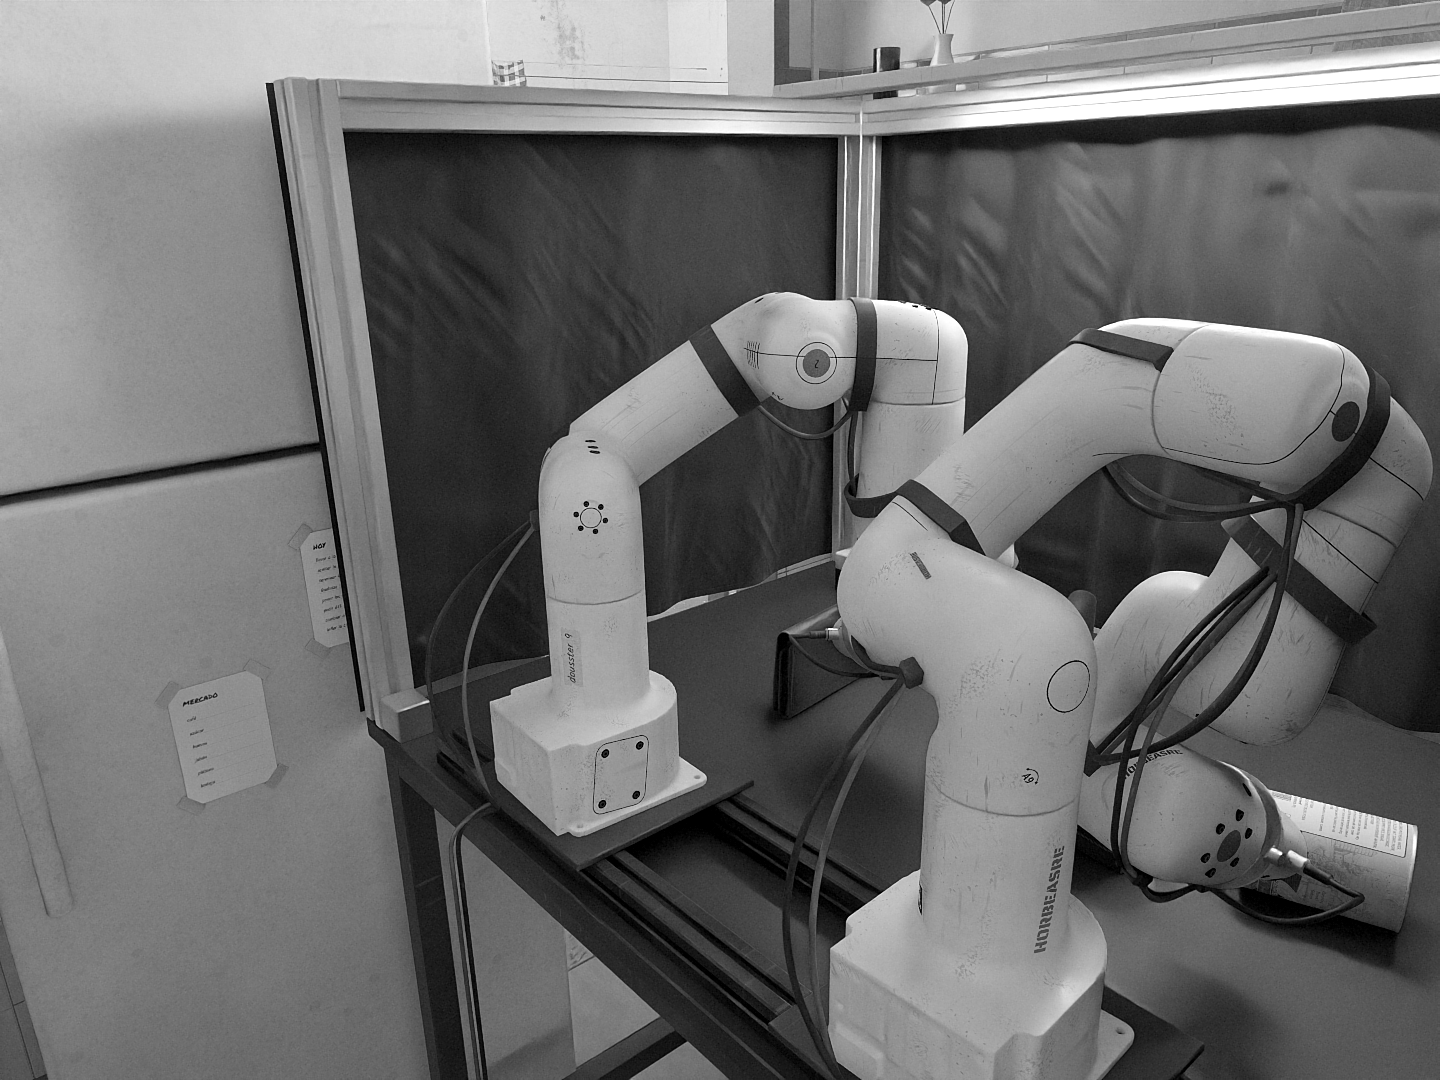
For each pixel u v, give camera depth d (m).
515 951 1.400
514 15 3.718
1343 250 0.959
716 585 1.387
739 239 1.267
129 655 1.004
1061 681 0.496
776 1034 0.622
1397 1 1.447
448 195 1.036
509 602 1.186
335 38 0.990
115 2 0.875
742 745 1.011
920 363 0.774
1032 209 1.203
